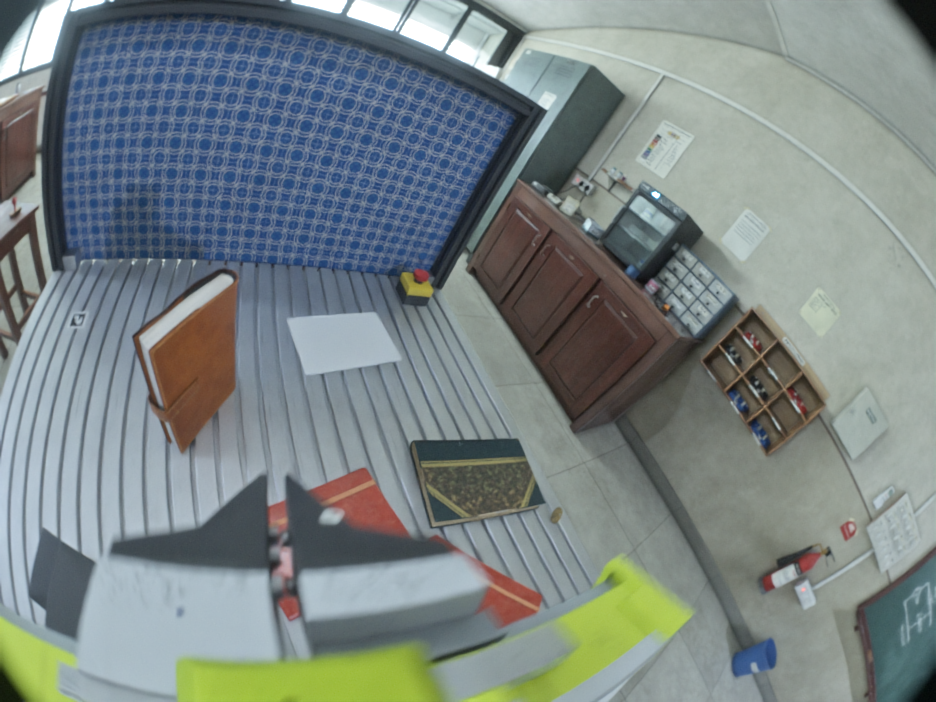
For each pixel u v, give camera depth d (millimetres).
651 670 1064
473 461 594
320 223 700
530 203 2267
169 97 319
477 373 808
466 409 713
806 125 1039
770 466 1463
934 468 492
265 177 554
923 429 615
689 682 1040
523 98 603
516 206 2355
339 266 816
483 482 572
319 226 705
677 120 1774
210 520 63
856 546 874
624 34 1897
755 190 1455
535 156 2310
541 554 547
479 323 2374
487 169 760
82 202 329
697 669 1115
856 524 916
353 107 526
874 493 857
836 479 1095
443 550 75
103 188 349
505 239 2456
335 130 549
